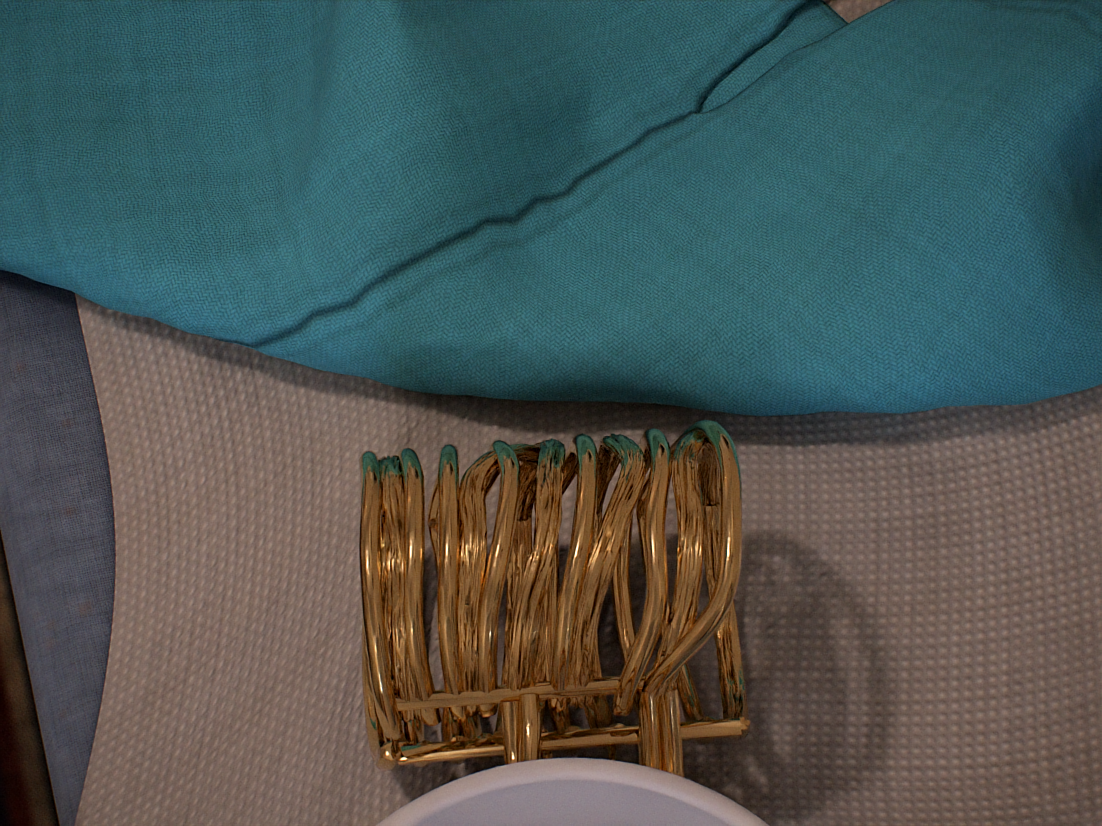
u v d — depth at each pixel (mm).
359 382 548
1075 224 537
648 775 415
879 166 543
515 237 544
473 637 480
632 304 536
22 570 536
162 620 528
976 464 540
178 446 542
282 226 544
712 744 517
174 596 530
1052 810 509
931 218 532
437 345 532
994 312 529
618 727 491
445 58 545
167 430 544
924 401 533
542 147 554
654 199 552
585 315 534
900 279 531
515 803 420
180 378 548
